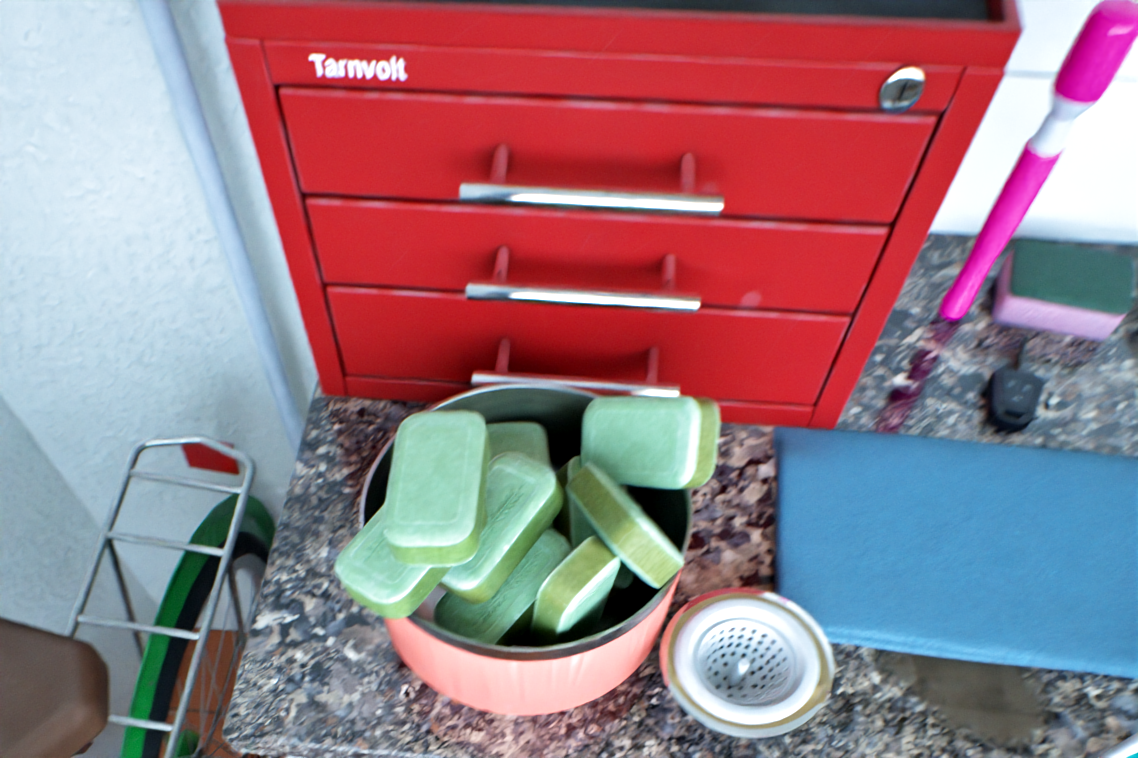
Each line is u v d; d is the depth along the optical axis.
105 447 1.169
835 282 0.544
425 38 0.443
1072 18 0.598
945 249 0.740
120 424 1.122
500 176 0.478
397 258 0.565
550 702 0.557
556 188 0.470
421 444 0.476
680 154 0.482
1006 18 0.418
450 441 0.474
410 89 0.471
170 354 0.997
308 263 0.576
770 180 0.490
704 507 0.639
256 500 1.124
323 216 0.543
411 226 0.542
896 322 0.708
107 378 1.046
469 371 0.648
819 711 0.572
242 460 0.891
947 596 0.593
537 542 0.525
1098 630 0.579
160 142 0.764
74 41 0.694
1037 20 0.601
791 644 0.558
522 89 0.461
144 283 0.908
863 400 0.676
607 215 0.522
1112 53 0.516
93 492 1.270
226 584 1.474
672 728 0.569
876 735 0.564
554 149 0.488
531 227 0.534
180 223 0.837
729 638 0.595
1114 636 0.577
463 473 0.464
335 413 0.682
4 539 1.128
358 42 0.449
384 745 0.569
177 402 1.070
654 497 0.577
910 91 0.437
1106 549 0.606
